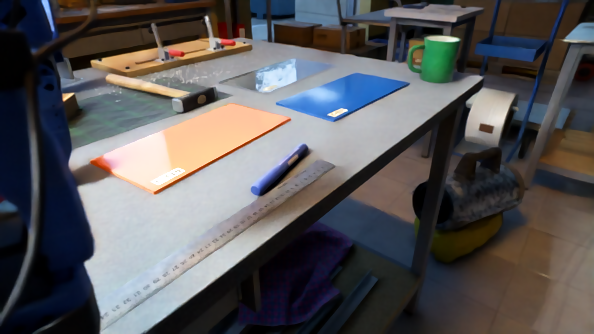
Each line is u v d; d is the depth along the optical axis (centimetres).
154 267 35.4
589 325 129.2
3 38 11.0
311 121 67.6
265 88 83.6
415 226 161.8
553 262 154.8
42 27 23.6
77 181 49.6
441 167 102.0
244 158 55.0
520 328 127.2
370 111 71.8
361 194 201.0
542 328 127.3
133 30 217.5
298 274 119.4
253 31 665.8
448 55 83.8
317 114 69.3
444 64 84.8
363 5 539.5
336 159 54.6
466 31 229.3
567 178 213.9
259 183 45.7
